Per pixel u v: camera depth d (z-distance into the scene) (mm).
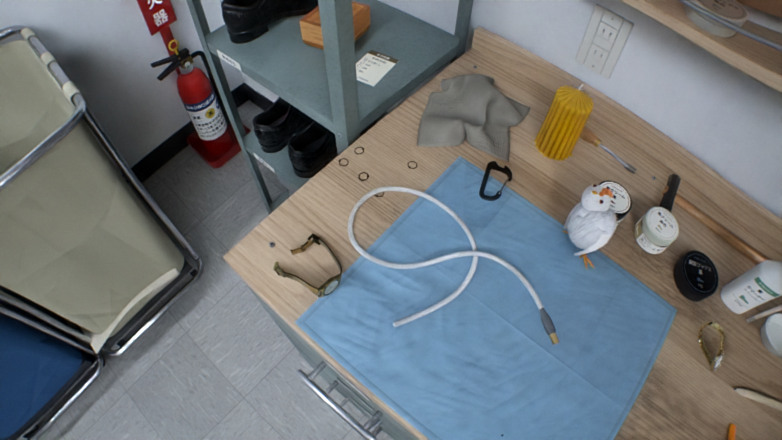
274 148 1102
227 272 1450
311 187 631
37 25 951
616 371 481
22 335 850
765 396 439
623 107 667
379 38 822
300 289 548
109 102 1316
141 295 1149
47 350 939
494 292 543
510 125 679
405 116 706
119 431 1137
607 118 694
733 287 501
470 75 721
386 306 534
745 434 424
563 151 644
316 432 1179
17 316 820
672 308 522
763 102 481
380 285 549
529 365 492
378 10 878
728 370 469
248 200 1606
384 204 615
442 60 801
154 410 1186
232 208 1588
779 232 549
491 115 683
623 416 450
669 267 558
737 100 509
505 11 727
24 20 918
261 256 572
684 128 615
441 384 482
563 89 583
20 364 868
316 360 746
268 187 1637
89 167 784
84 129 742
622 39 592
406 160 657
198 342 1316
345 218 603
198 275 1307
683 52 531
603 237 508
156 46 1344
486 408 466
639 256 569
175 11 1316
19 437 1008
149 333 1323
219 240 1516
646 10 440
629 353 492
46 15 955
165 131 1617
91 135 775
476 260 560
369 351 504
